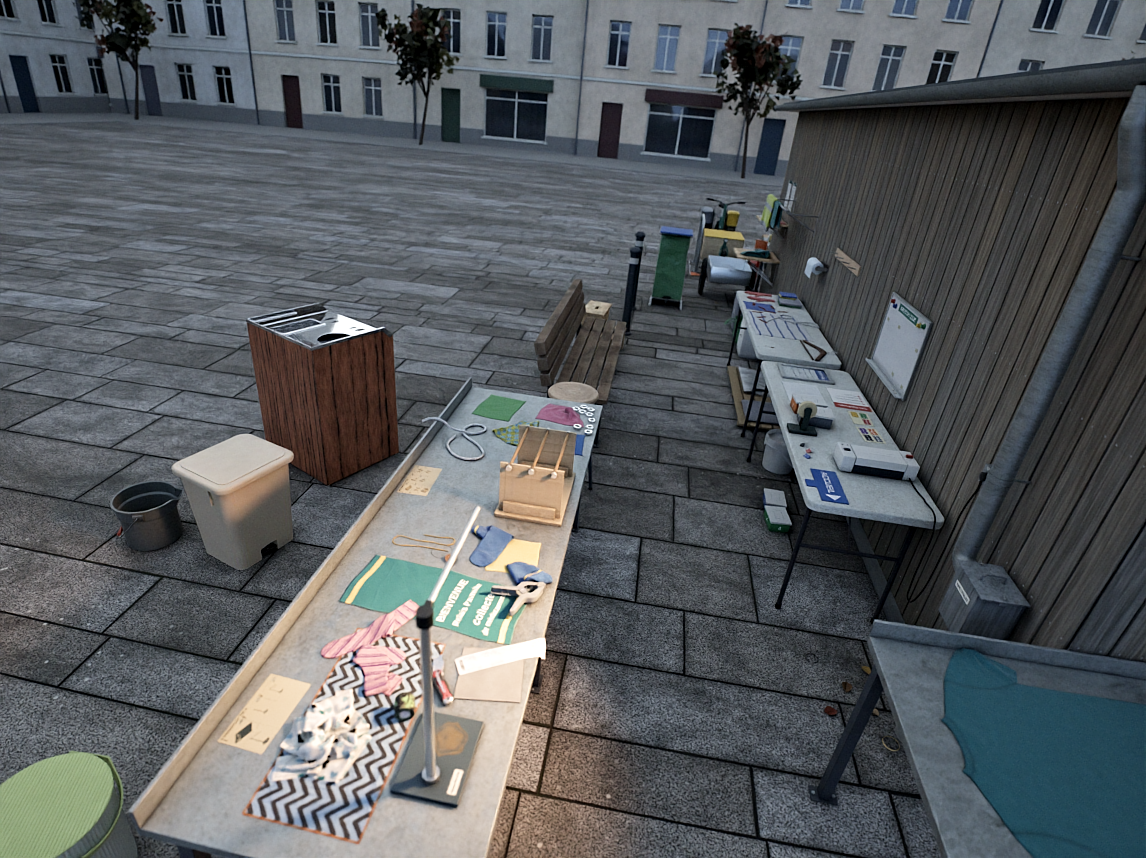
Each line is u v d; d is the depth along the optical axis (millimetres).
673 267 7699
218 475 2861
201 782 1364
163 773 1317
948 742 1619
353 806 1349
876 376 3766
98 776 1751
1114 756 1608
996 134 2733
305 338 3622
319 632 1778
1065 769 1564
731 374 5874
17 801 1664
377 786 1394
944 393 2891
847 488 2830
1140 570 1721
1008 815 1443
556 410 3201
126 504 3157
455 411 3100
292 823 1305
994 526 2347
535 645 1804
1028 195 2431
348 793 1374
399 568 2047
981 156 2843
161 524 3099
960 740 1624
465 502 2414
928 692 1765
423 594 1950
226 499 2835
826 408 3443
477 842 1307
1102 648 1858
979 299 2694
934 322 3096
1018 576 2160
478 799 1390
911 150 3707
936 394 2976
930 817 1449
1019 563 2166
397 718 1536
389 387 3918
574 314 5176
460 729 1530
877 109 4444
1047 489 2077
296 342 3412
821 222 5593
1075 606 1867
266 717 1522
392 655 1721
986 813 1449
